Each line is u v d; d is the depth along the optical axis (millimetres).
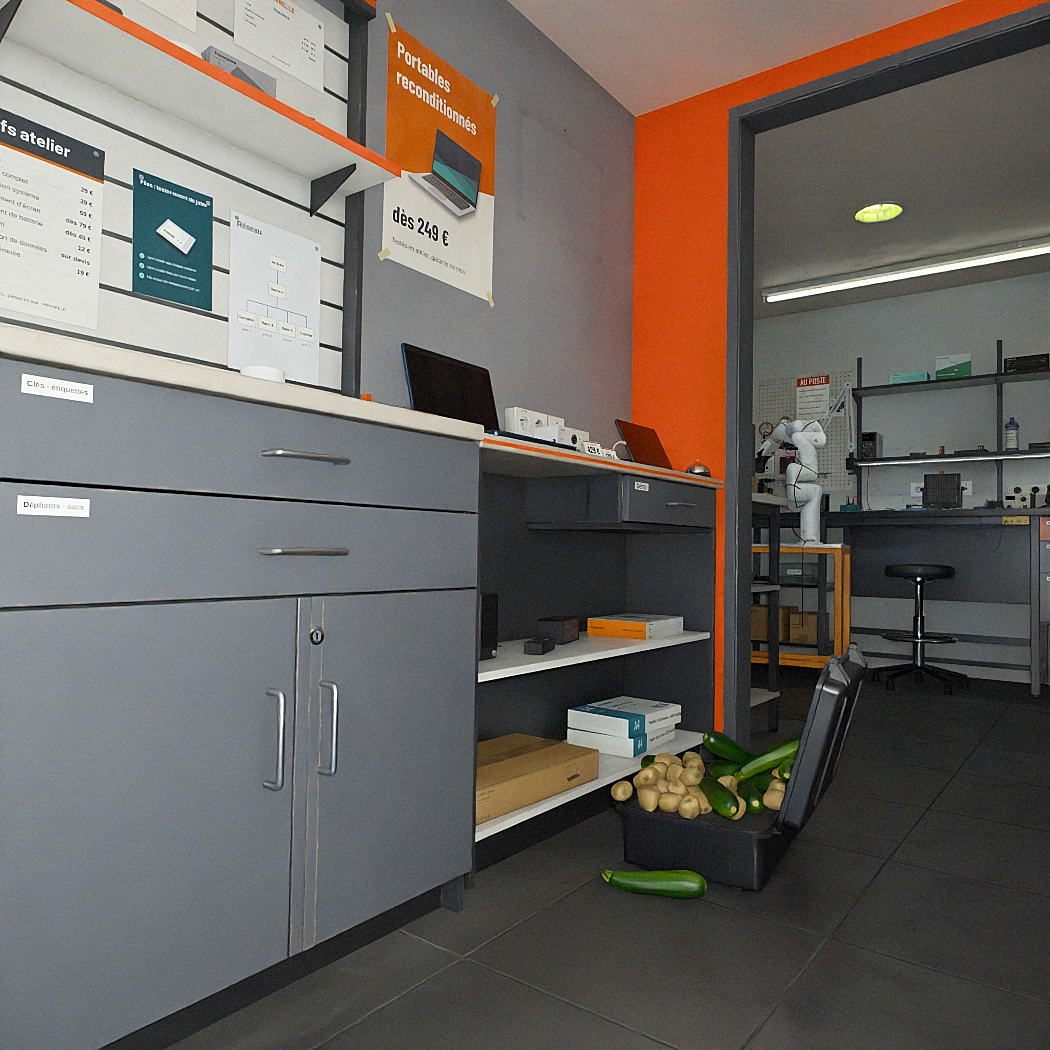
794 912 1492
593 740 2263
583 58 2486
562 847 1797
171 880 1005
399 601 1323
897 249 3996
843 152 3042
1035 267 4216
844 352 4896
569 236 2475
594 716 2274
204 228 1455
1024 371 4142
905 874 1678
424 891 1367
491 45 2172
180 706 1015
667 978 1254
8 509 860
